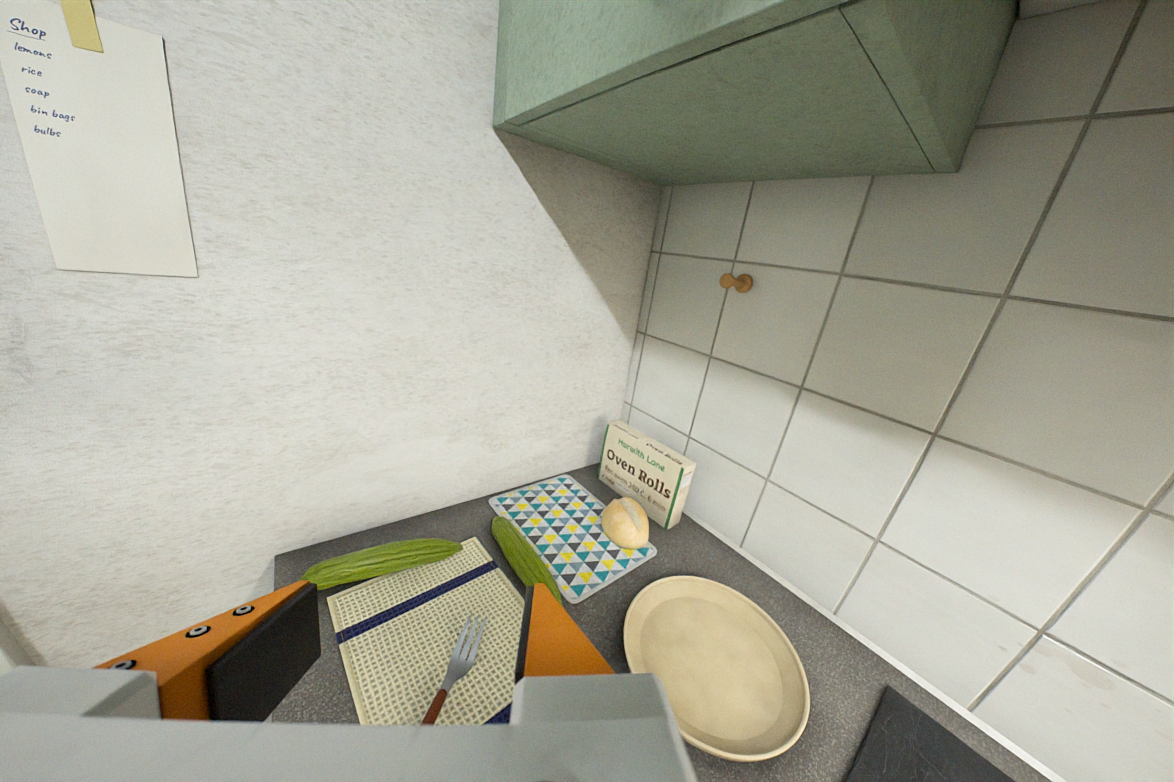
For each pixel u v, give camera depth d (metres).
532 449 0.666
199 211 0.308
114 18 0.242
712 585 0.490
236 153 0.309
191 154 0.292
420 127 0.386
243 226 0.330
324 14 0.308
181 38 0.265
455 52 0.378
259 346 0.372
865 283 0.409
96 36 0.239
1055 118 0.280
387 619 0.399
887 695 0.380
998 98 0.304
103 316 0.295
